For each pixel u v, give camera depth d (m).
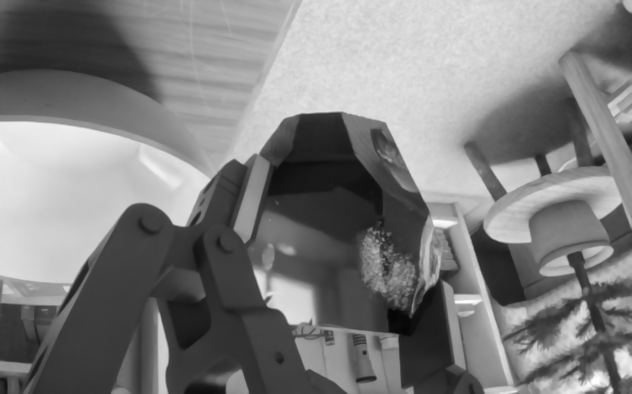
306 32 0.891
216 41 0.201
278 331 0.109
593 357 0.918
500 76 1.075
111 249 0.100
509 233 1.250
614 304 1.277
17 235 0.248
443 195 1.533
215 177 0.151
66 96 0.161
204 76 0.217
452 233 1.575
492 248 2.007
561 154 1.414
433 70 1.028
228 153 0.272
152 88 0.219
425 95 1.095
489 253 2.051
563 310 1.055
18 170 0.238
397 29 0.916
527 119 1.234
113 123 0.160
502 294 1.963
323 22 0.877
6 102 0.150
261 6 0.190
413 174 1.393
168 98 0.226
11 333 1.197
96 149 0.239
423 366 0.165
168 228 0.113
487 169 1.237
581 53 1.042
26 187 0.245
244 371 0.102
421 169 1.375
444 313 0.171
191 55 0.206
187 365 0.116
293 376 0.104
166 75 0.214
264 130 1.122
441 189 1.496
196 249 0.119
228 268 0.117
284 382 0.102
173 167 0.244
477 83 1.085
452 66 1.025
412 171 1.378
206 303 0.132
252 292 0.118
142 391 1.184
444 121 1.191
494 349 1.373
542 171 1.366
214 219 0.131
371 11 0.871
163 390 0.973
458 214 1.562
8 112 0.146
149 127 0.172
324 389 0.117
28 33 0.181
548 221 1.119
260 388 0.099
